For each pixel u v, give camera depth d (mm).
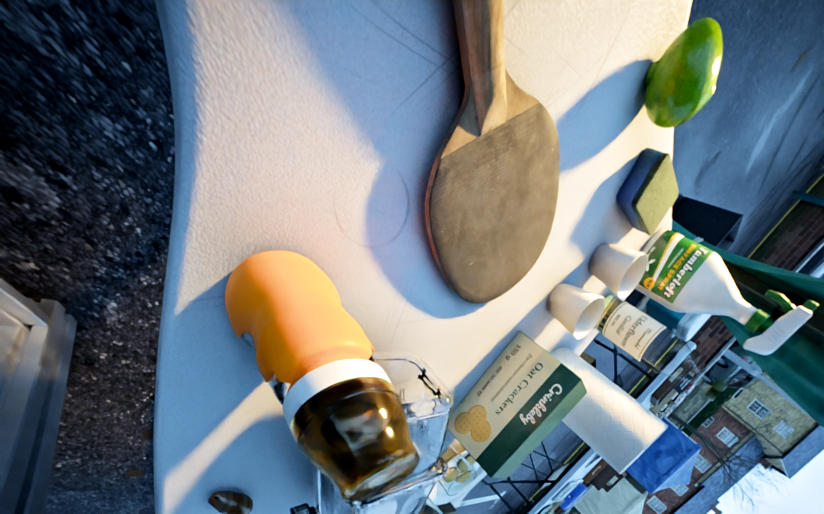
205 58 101
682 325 1642
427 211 195
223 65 103
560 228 301
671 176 295
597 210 312
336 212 169
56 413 350
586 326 399
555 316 387
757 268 480
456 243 229
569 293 359
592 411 455
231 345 184
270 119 119
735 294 373
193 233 129
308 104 123
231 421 223
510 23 145
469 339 346
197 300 151
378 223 191
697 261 387
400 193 184
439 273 255
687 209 1575
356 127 141
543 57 166
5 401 314
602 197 300
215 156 116
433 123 161
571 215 295
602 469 2250
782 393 5623
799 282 457
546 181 233
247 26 102
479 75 140
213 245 139
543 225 273
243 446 247
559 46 166
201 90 104
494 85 145
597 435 459
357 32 116
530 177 221
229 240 142
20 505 268
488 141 178
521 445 384
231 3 98
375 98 136
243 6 100
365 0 113
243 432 237
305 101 121
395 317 260
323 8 108
